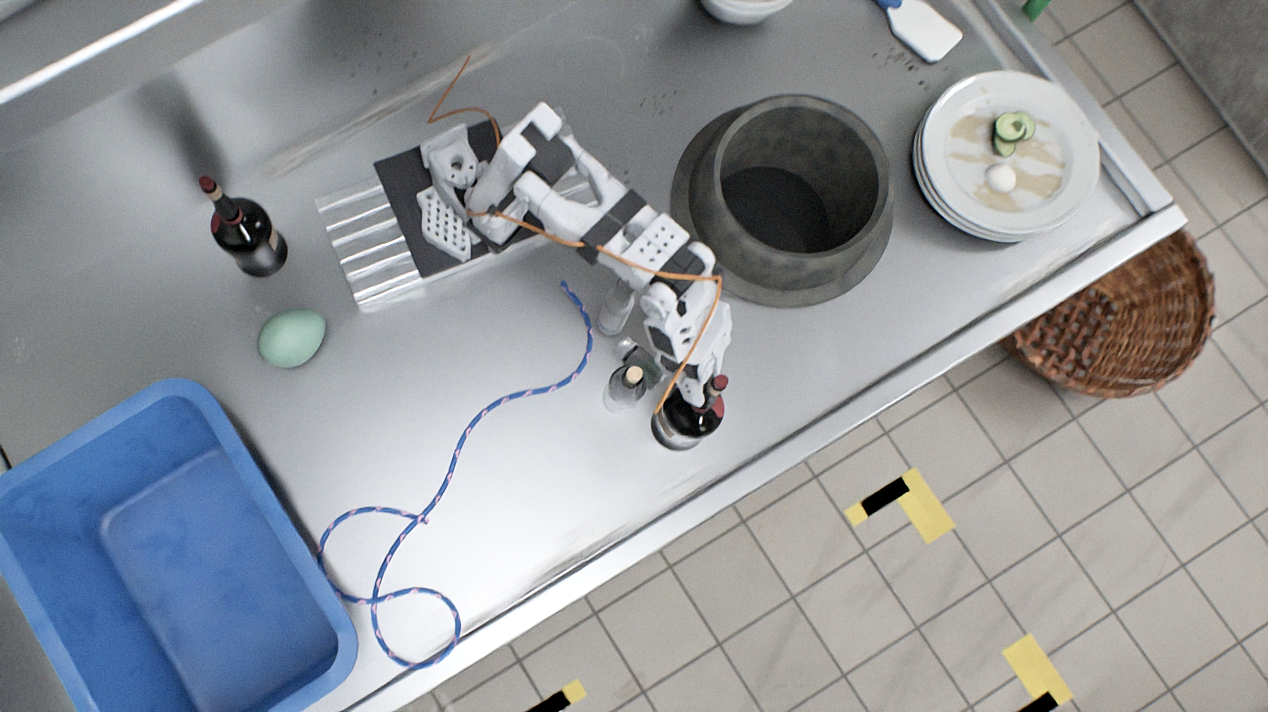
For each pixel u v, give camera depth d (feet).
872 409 2.686
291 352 2.605
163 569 2.639
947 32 2.951
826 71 2.953
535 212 1.938
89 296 2.803
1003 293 2.814
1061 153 2.821
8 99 1.068
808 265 2.635
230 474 2.690
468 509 2.687
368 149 2.896
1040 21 6.215
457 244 2.619
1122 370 5.557
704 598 5.493
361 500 2.691
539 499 2.693
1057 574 5.528
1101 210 2.868
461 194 2.486
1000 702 5.389
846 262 2.675
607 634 5.452
